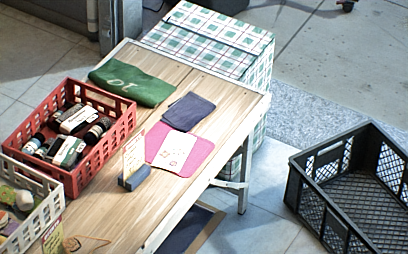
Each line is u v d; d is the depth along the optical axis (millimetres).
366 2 4907
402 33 4737
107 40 4463
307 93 4405
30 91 4376
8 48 4586
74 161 3218
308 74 4500
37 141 3292
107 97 3520
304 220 3855
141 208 3152
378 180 4021
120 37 4552
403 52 4633
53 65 4505
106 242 3048
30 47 4594
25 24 4717
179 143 3354
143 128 3148
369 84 4462
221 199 3947
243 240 3798
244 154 3667
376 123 3919
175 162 3291
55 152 3227
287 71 4511
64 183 3207
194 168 3280
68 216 3119
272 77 4478
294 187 3831
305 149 3808
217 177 4009
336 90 4426
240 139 3433
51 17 4704
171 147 3339
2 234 3006
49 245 2881
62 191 3082
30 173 3117
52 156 3215
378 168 4082
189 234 3797
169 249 3742
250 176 4040
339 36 4704
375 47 4653
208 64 3686
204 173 3266
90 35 4637
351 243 3786
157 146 3349
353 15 4826
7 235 3001
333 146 4168
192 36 3802
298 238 3811
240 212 3875
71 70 4483
